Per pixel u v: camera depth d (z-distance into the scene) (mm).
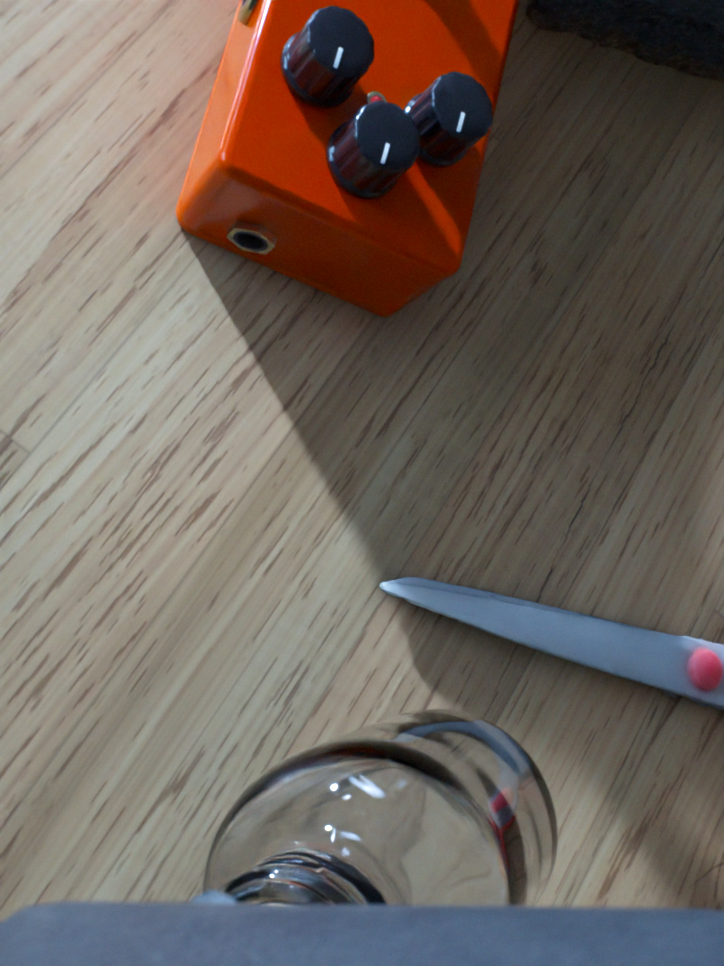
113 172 259
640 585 307
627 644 292
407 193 254
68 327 249
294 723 257
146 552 248
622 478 310
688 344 329
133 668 243
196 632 250
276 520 263
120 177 260
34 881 227
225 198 245
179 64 271
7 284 244
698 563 318
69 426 245
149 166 263
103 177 258
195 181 251
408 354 286
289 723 256
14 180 249
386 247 251
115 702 240
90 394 248
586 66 329
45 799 231
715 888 302
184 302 262
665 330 326
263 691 255
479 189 305
